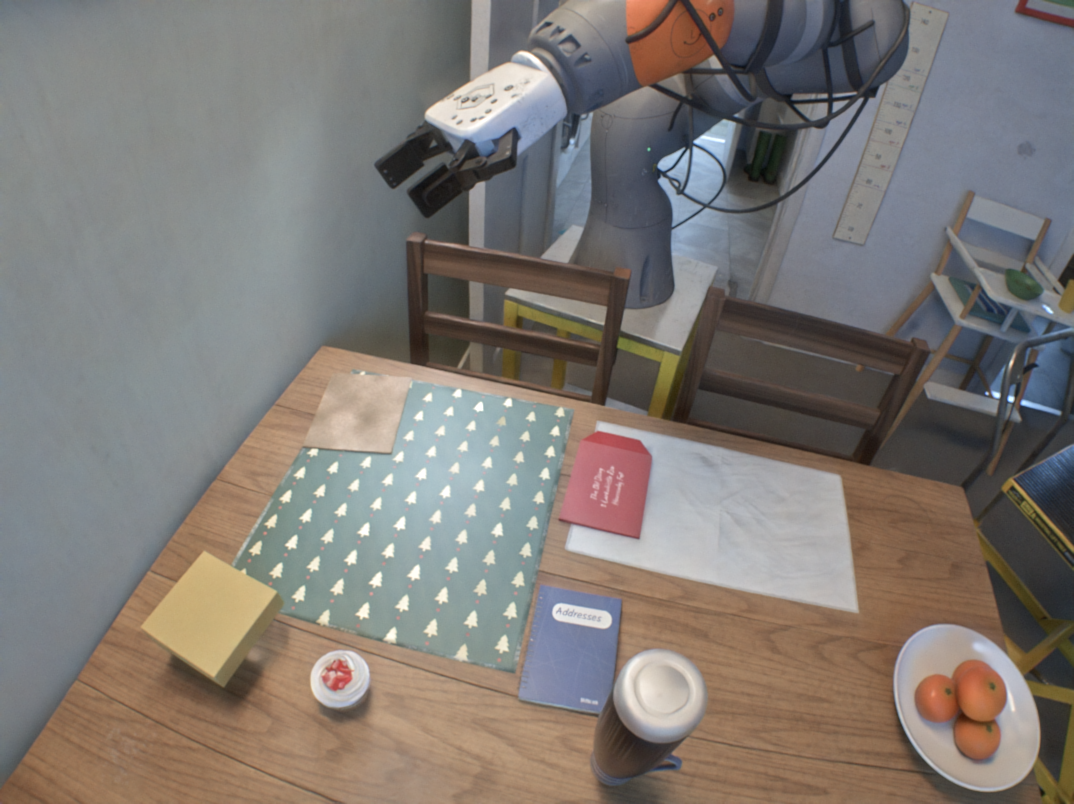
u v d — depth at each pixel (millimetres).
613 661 663
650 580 760
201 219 690
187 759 536
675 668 431
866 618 733
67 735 525
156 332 660
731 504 862
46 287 483
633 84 507
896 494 901
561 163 3365
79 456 571
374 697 619
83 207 502
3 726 491
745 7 542
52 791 482
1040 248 1855
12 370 462
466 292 1952
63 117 444
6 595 487
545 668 651
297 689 613
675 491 872
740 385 1066
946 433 2157
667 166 3970
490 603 718
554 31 466
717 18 481
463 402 976
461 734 599
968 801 550
